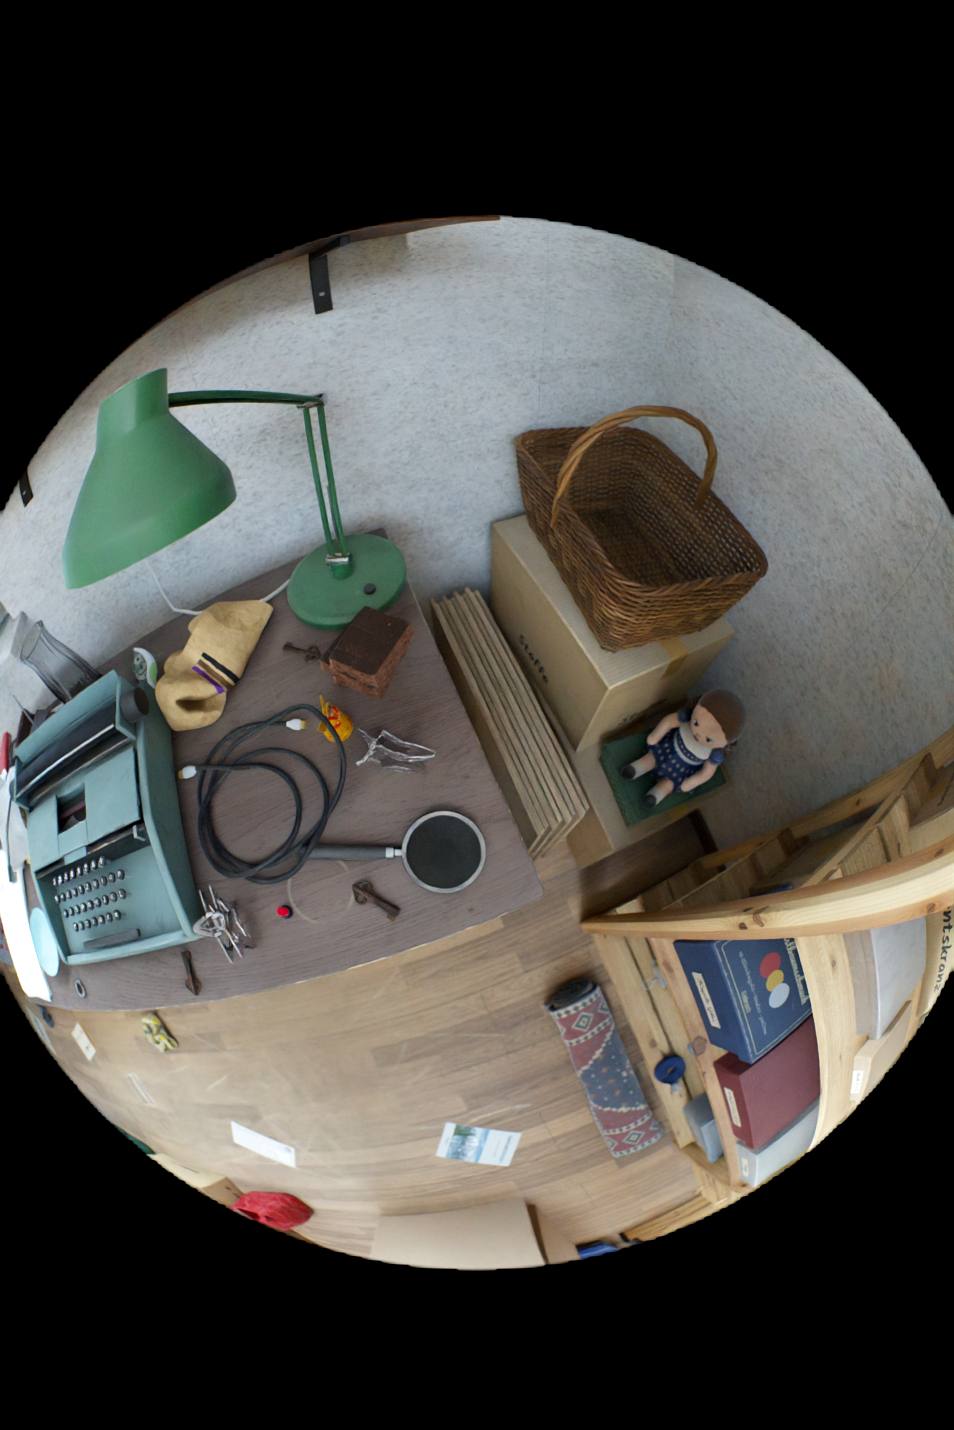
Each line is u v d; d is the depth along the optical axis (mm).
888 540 339
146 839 418
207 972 404
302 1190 728
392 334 422
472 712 893
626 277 340
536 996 1051
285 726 508
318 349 401
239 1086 905
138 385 112
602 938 1031
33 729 469
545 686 938
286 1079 935
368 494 703
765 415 436
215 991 396
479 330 454
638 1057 964
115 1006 366
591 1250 462
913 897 145
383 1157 839
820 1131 158
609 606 565
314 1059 970
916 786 317
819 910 250
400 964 1086
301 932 428
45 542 377
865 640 471
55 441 209
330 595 561
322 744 506
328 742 506
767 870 676
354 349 426
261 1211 460
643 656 695
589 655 696
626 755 848
